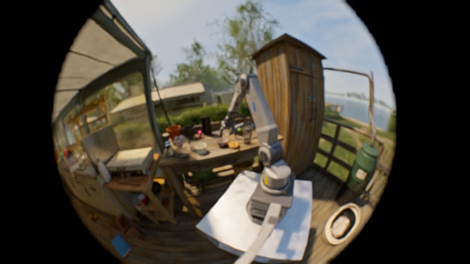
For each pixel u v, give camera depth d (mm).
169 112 5578
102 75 652
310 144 1164
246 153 847
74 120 416
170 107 5531
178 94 4026
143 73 910
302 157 1174
